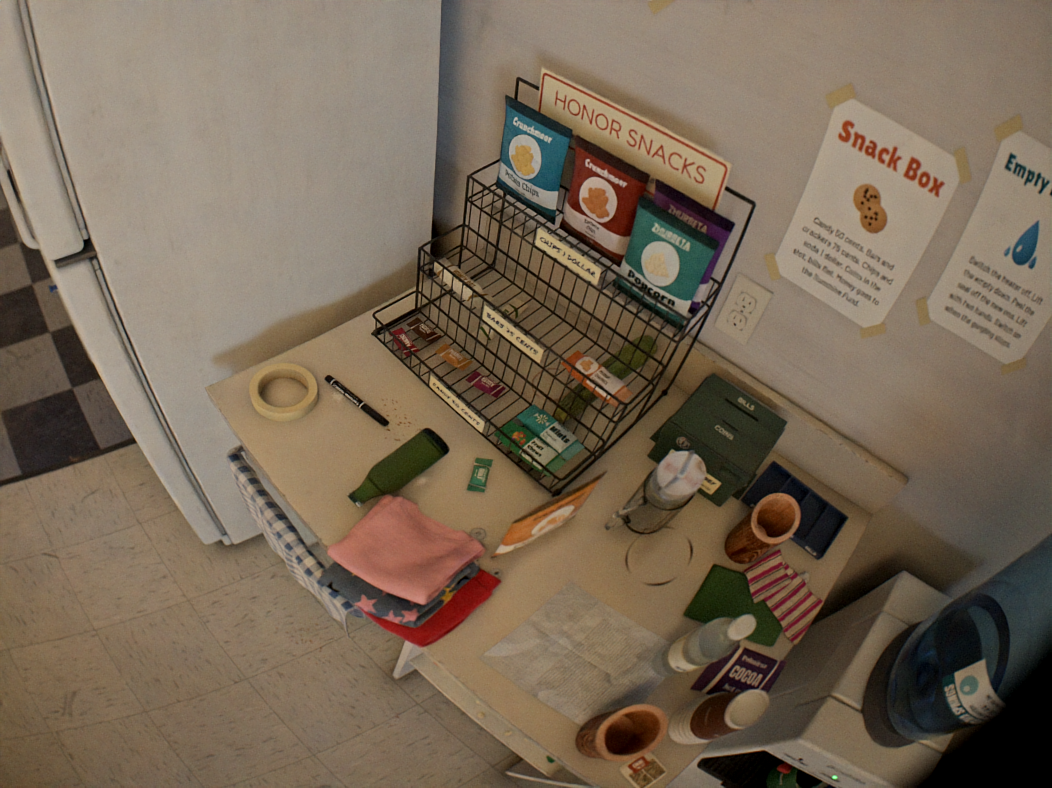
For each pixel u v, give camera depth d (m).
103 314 0.864
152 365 0.954
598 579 0.574
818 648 0.357
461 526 0.697
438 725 0.809
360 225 1.105
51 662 0.893
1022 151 0.339
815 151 0.622
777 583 0.455
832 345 0.614
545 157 0.929
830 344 0.617
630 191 0.805
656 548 0.596
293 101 0.925
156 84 0.792
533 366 0.957
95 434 1.700
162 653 1.006
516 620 0.539
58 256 0.790
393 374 0.968
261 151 0.925
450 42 1.191
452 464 0.799
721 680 0.345
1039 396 0.262
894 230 0.521
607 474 0.738
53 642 0.960
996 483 0.286
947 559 0.317
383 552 0.649
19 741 0.594
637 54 0.845
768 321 0.717
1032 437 0.252
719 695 0.295
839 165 0.591
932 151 0.463
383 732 0.801
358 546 0.658
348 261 1.124
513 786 0.578
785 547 0.512
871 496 0.493
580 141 0.873
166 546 1.349
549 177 0.933
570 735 0.345
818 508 0.546
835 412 0.602
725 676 0.348
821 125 0.608
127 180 0.815
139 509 1.459
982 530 0.275
